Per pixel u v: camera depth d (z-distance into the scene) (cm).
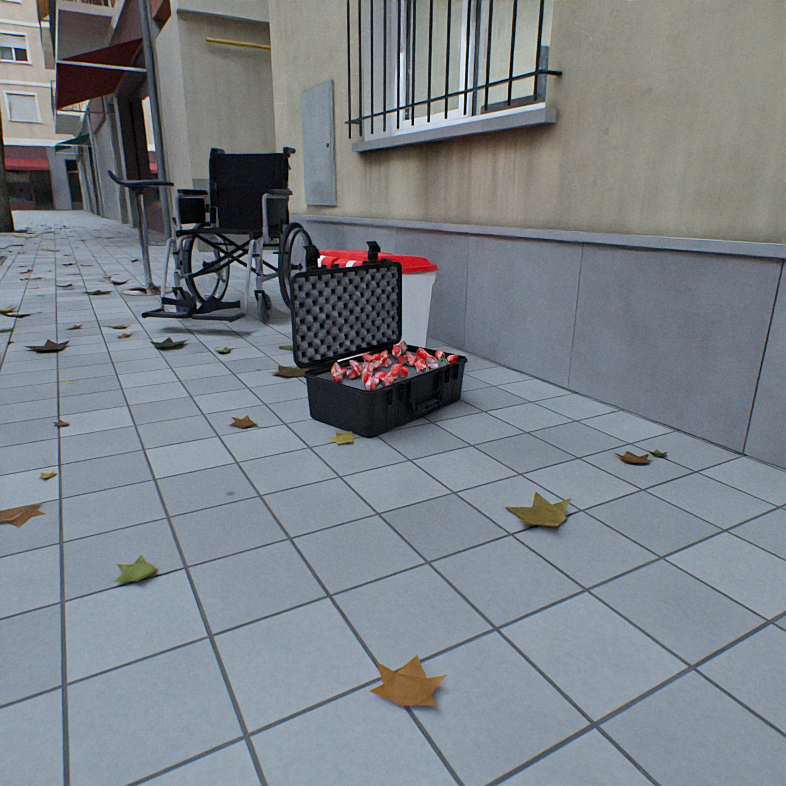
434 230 266.9
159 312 291.9
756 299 146.1
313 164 377.9
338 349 187.9
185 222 324.0
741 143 145.9
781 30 134.6
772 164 140.4
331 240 370.1
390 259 196.9
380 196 310.8
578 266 195.2
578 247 194.0
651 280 171.6
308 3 354.4
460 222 252.4
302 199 409.0
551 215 205.4
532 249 213.1
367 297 193.1
